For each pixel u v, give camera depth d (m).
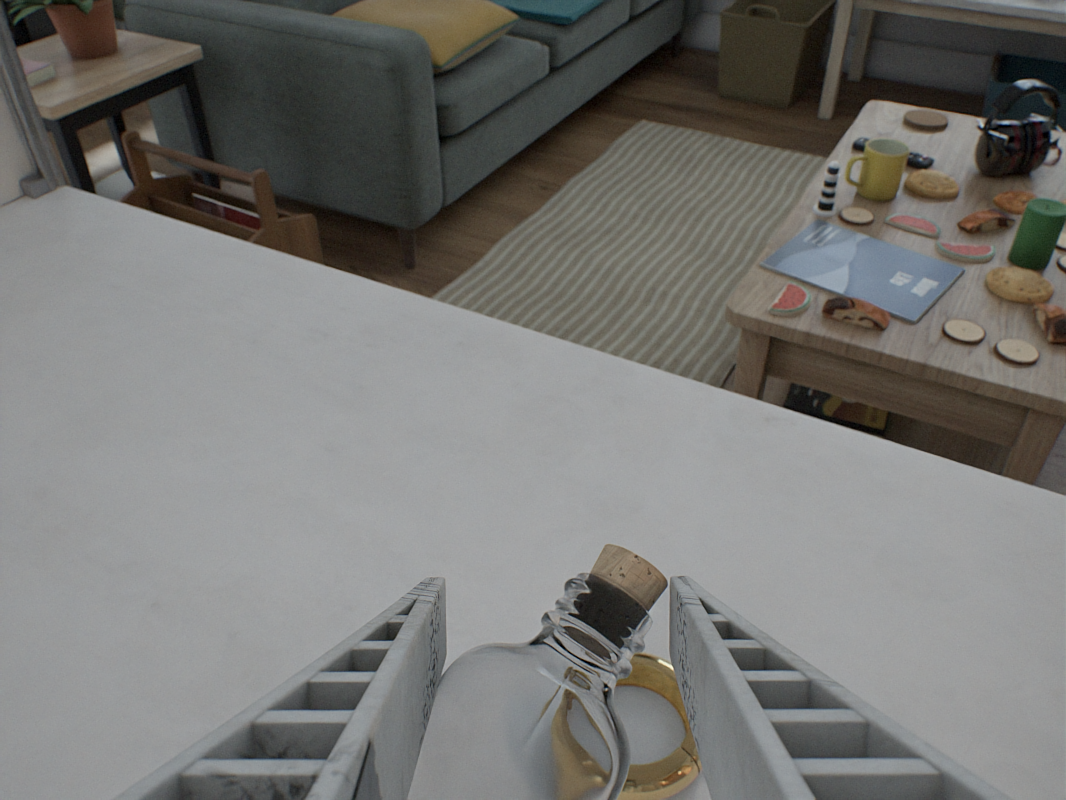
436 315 0.808
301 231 2.008
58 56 2.072
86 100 1.903
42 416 0.705
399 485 0.643
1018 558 0.587
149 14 2.285
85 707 0.509
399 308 0.817
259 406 0.712
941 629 0.545
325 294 0.836
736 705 0.116
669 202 2.691
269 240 1.934
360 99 2.104
